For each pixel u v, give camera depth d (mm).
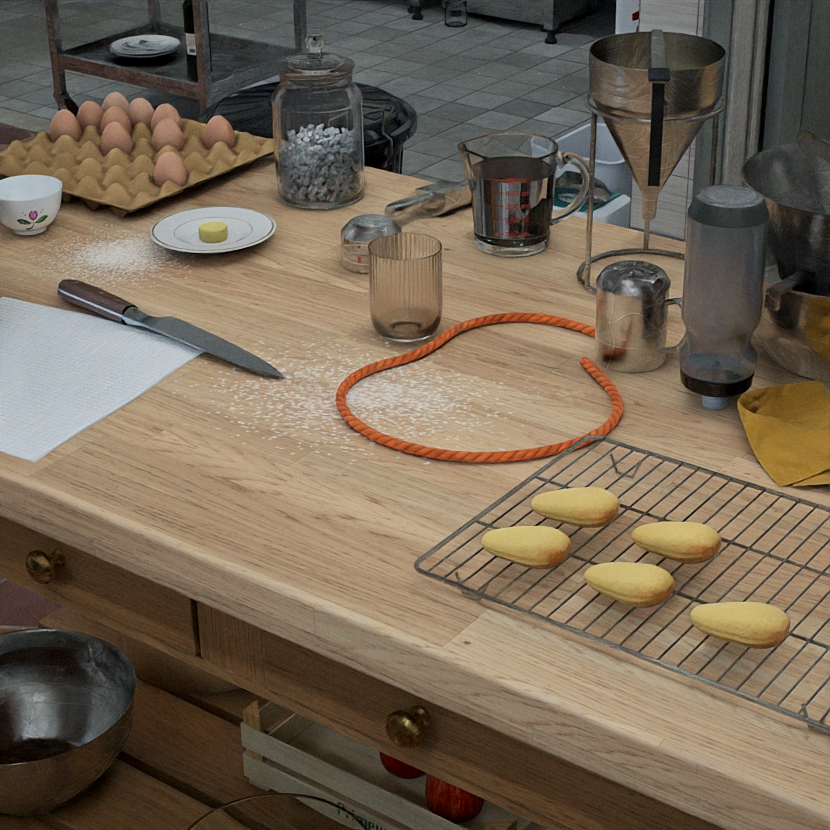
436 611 1377
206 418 1674
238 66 5238
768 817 1188
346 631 1378
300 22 5225
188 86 5008
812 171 1785
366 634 1365
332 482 1561
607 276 1727
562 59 5941
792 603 1341
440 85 5692
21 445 1628
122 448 1623
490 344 1813
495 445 1618
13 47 6168
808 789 1180
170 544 1474
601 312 1740
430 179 4899
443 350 1802
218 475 1575
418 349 1780
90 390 1729
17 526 1701
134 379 1749
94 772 2151
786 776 1193
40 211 2075
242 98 3832
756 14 3843
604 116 1825
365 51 6060
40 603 3023
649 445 1614
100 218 2151
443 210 2126
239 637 1563
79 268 2010
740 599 1386
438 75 5793
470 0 6362
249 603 1438
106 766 2171
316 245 2063
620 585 1326
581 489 1446
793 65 3961
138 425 1663
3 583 3081
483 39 6176
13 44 6203
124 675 2278
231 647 1576
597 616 1329
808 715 1252
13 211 2067
